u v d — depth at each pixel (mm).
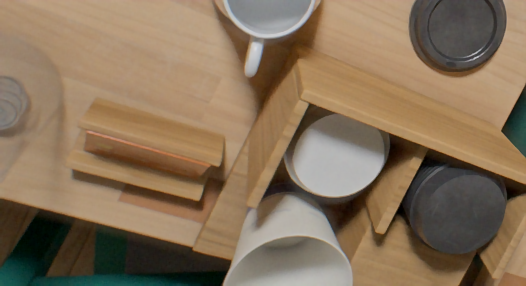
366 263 515
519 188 519
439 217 476
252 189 419
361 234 514
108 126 451
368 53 553
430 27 555
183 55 501
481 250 530
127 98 495
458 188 475
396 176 485
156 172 505
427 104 550
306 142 460
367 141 476
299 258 540
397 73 567
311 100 414
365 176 483
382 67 561
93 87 484
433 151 507
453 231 483
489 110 609
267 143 440
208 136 511
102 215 510
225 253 541
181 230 535
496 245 514
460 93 594
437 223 477
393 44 559
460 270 548
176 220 532
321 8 529
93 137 450
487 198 486
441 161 488
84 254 1393
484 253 524
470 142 497
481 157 470
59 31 467
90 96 485
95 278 704
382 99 487
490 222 493
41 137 481
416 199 478
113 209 512
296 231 448
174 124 503
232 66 516
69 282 690
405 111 487
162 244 1129
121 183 509
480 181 480
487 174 486
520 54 605
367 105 449
